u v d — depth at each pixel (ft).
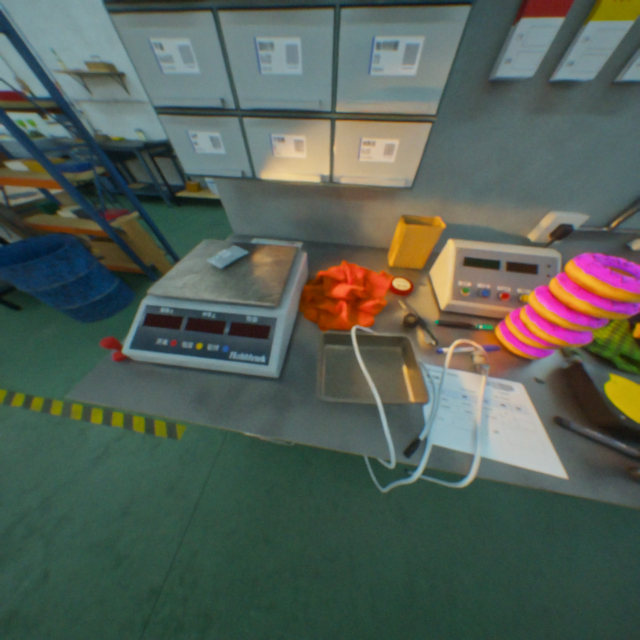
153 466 3.086
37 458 3.131
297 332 1.448
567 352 1.344
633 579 2.417
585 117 1.314
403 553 2.528
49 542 2.544
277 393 1.143
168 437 3.350
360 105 1.059
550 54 1.149
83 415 3.561
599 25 1.013
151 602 2.253
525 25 1.024
